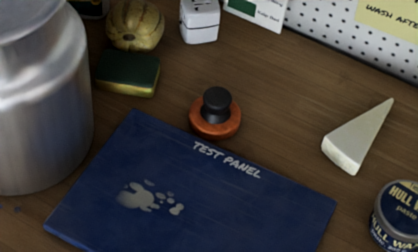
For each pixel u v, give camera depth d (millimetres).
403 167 993
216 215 890
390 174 983
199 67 1089
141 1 1052
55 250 856
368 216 932
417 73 1093
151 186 910
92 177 911
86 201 886
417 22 1022
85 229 858
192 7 1081
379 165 992
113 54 1047
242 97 1055
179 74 1075
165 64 1087
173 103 1035
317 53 1135
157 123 982
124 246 848
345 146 969
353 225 920
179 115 1021
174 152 951
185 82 1065
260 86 1074
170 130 975
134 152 944
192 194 908
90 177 911
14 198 900
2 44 695
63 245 862
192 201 901
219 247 859
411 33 1043
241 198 911
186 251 851
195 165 939
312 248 869
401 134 1035
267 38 1147
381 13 1047
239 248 861
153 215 881
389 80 1109
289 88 1076
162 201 897
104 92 1037
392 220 862
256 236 874
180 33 1136
